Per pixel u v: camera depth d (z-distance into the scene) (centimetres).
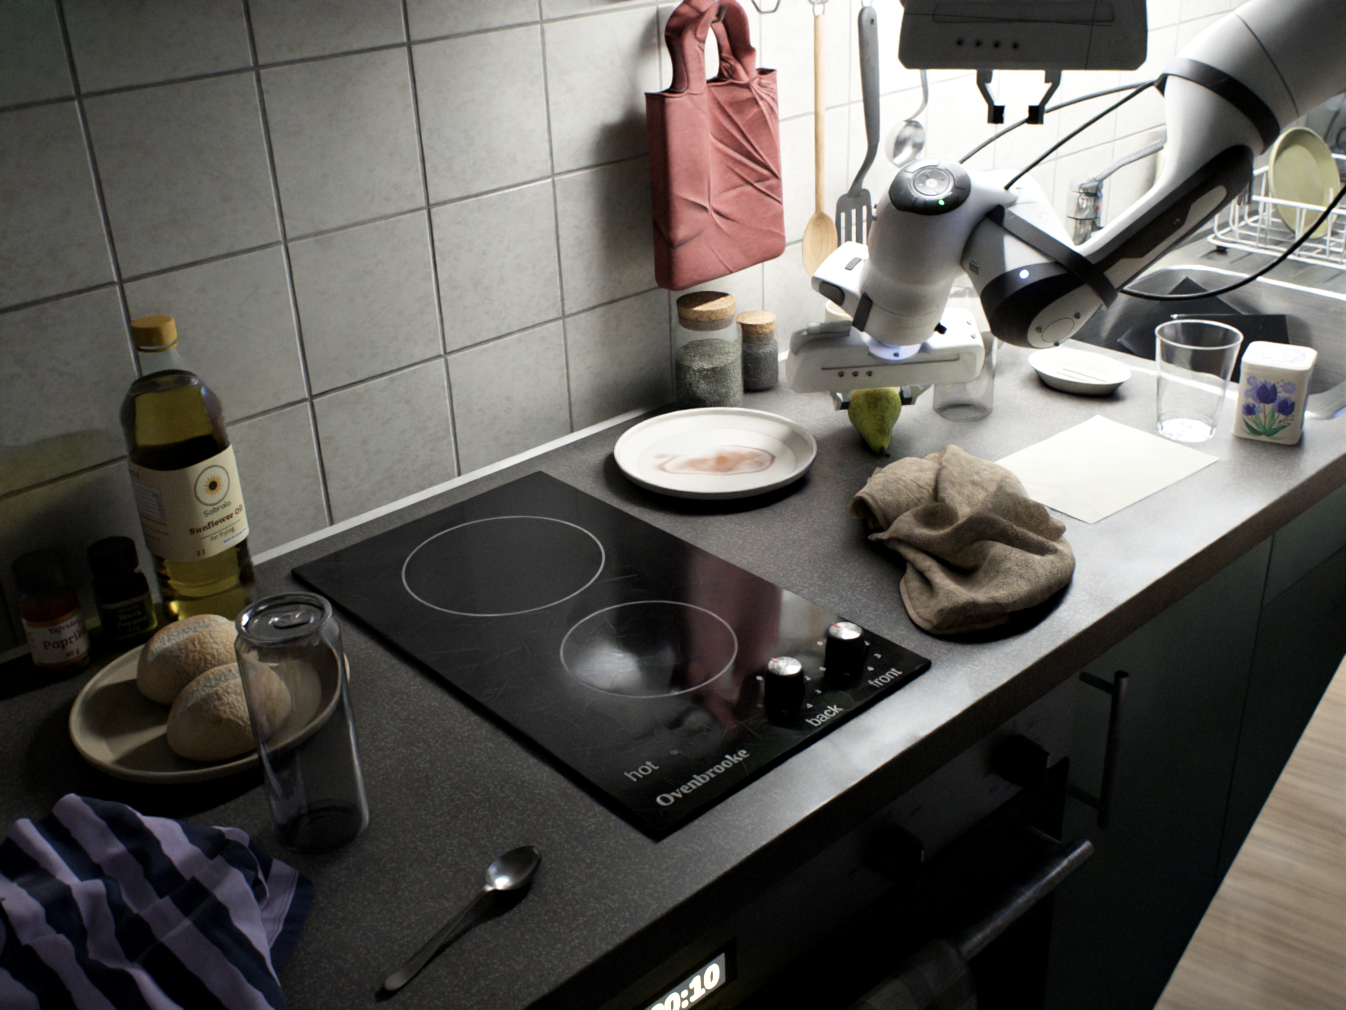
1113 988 154.5
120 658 112.4
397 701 109.2
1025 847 122.5
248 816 97.3
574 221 144.1
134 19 108.7
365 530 135.6
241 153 117.9
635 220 149.7
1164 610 133.1
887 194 125.0
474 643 115.2
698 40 139.9
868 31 155.9
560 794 98.0
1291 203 193.3
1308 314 187.2
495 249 138.5
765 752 100.3
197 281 118.7
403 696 109.8
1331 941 98.6
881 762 99.7
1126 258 121.8
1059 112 196.7
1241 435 145.9
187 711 101.0
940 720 103.9
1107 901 145.6
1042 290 122.0
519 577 124.8
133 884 90.2
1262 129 119.1
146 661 107.9
